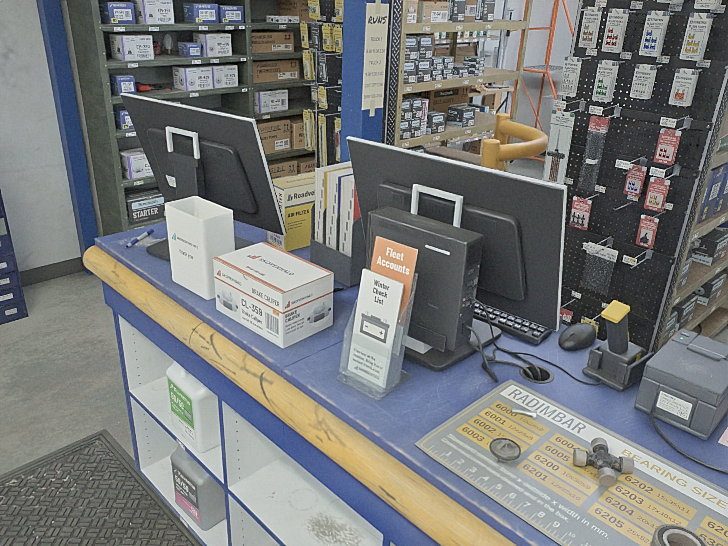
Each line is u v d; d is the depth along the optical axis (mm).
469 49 5905
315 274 1375
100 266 1785
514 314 1345
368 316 1205
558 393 1235
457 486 995
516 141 7027
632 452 1083
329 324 1437
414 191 1279
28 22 3311
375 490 1080
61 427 2607
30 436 2552
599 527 929
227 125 1556
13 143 3449
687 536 876
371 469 1082
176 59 3564
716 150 2387
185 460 1972
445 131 3842
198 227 1459
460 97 4301
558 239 1154
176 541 2103
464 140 5573
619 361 1257
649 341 2678
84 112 3646
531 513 948
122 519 2175
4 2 3210
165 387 2107
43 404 2740
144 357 2081
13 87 3361
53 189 3676
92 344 3192
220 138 1605
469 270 1197
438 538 988
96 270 1801
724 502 986
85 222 3781
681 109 2339
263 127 4180
